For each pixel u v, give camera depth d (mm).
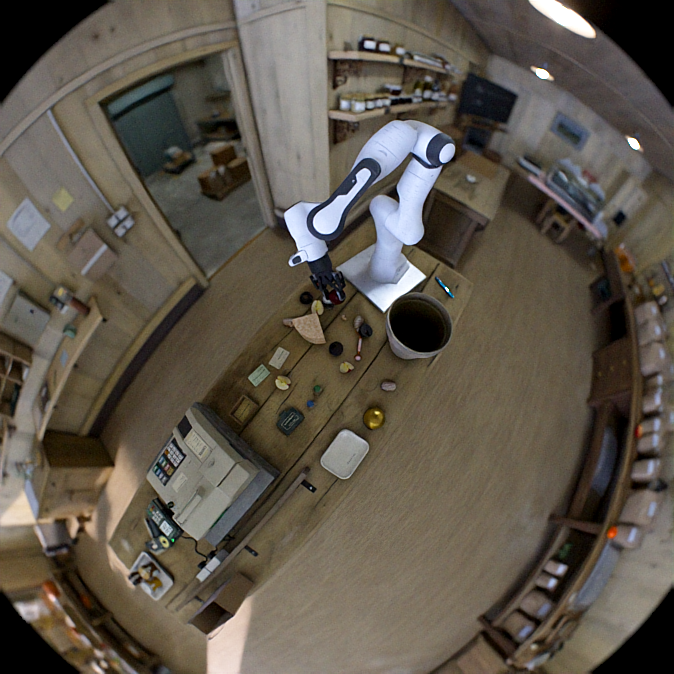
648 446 615
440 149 434
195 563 608
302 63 704
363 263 1108
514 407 1733
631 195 1276
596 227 1948
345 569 1288
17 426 577
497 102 1983
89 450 1300
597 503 991
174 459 651
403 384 912
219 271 2269
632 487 623
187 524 547
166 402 1763
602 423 1300
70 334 931
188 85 2400
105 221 908
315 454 818
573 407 1683
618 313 1936
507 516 1364
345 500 1516
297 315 1025
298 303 1047
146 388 1803
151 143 2968
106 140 534
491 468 1551
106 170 685
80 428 1334
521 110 2163
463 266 2294
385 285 1060
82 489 1076
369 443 832
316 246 659
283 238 2419
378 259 959
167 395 1787
